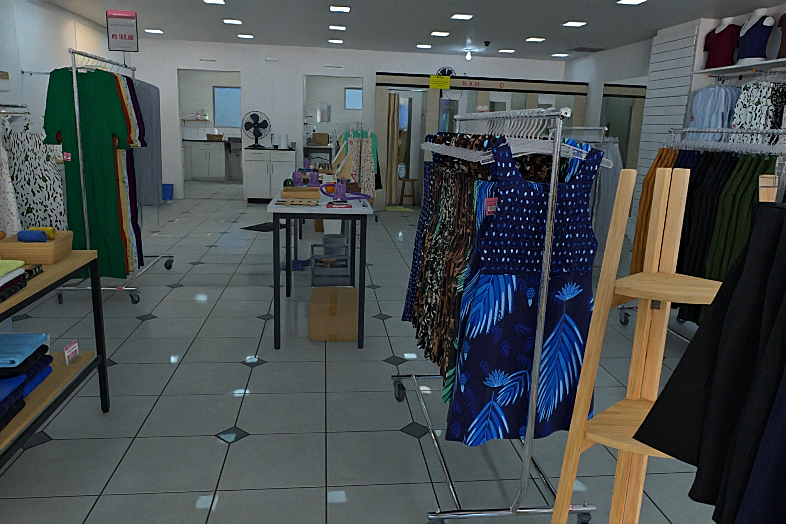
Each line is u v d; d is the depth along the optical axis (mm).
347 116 13467
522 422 1794
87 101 3909
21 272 1913
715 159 3275
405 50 9574
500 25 6967
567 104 9779
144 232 6892
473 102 9664
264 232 7182
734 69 5657
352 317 3633
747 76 5712
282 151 9503
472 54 9749
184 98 12956
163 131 9633
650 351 1390
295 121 9850
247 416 2690
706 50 6084
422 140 9909
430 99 9011
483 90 9074
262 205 9491
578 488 2240
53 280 2122
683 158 3601
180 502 2068
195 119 13083
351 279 4587
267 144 9879
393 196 9315
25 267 2201
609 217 5255
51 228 2358
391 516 2038
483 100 9112
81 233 4092
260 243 6525
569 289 1720
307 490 2164
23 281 2006
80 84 3883
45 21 6475
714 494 667
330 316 3622
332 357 3410
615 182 5181
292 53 9602
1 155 4049
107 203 4076
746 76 5725
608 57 8604
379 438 2545
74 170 4000
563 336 1768
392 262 5857
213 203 9504
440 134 2541
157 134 4667
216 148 12777
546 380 1763
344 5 6155
